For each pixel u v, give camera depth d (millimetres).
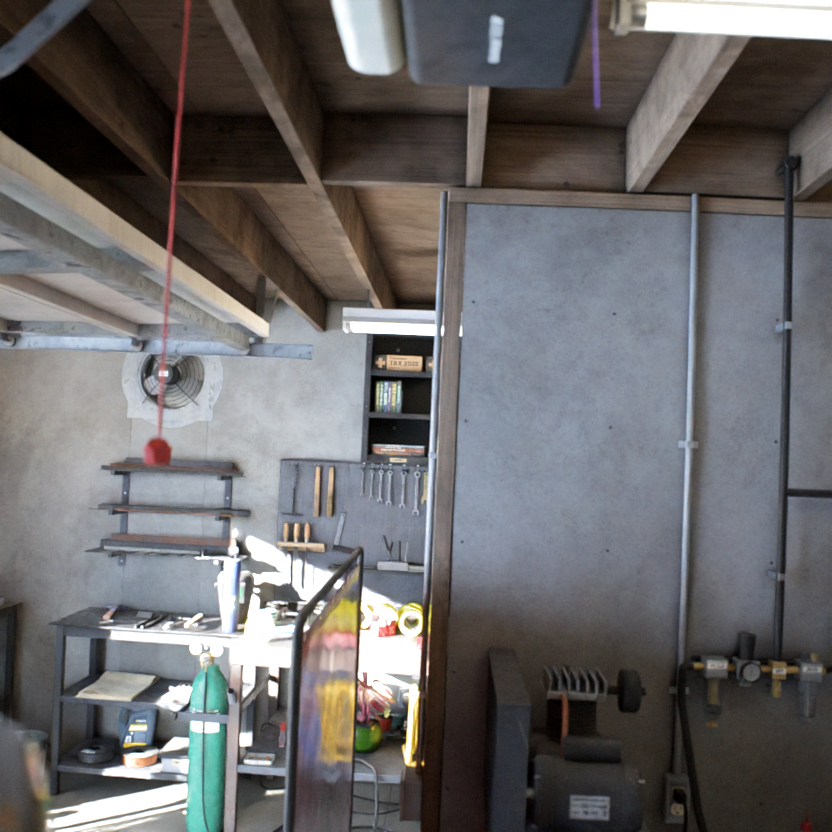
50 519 5011
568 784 1655
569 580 2136
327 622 1886
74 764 4460
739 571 2121
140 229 3165
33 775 292
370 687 4231
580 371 2159
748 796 2094
